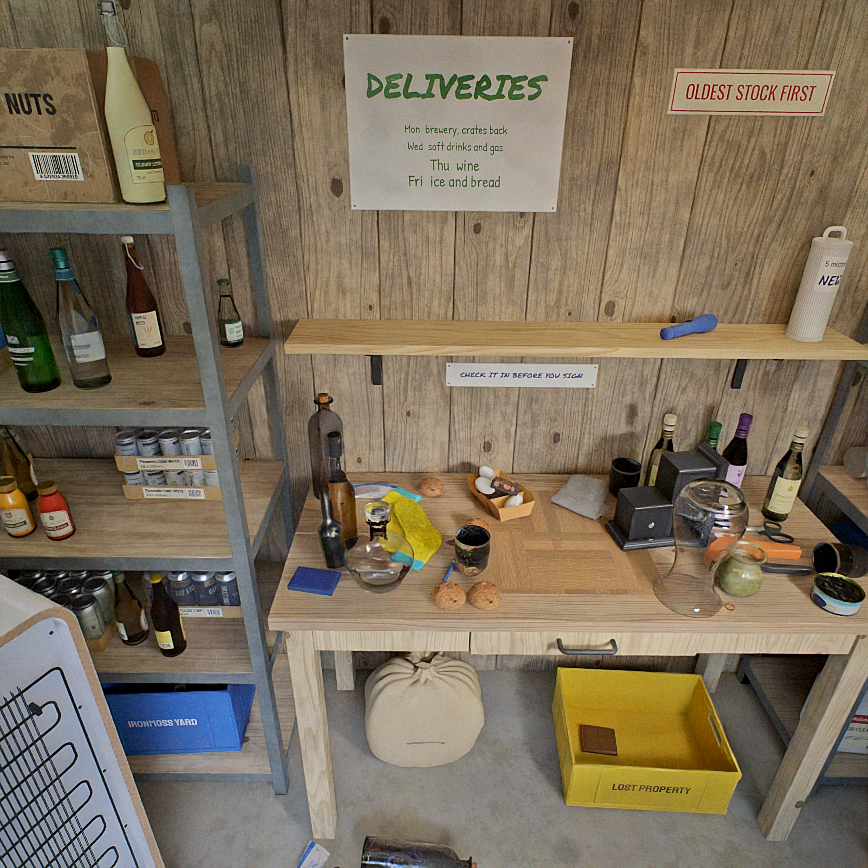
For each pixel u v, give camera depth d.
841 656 1.429
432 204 1.490
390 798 1.835
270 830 1.750
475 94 1.380
